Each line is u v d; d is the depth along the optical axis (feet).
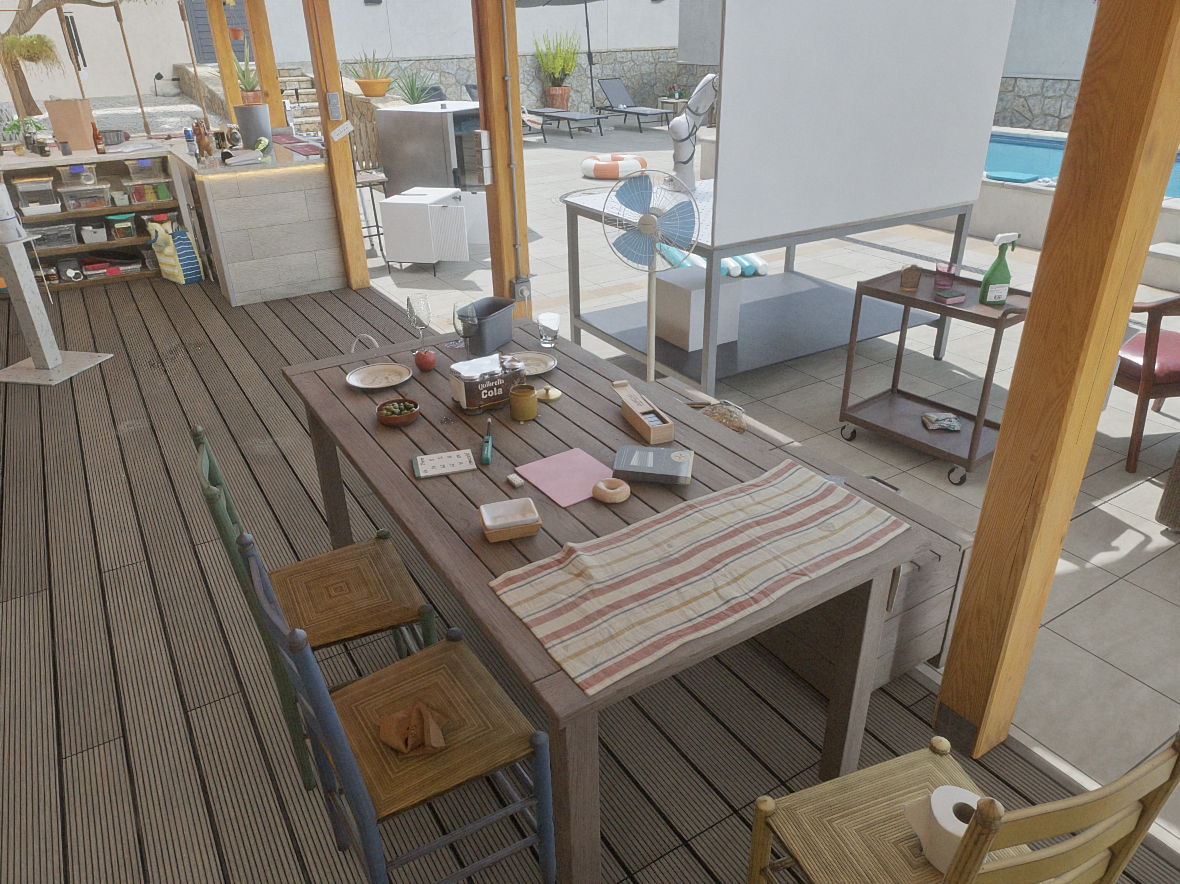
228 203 18.062
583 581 5.231
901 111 12.089
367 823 4.846
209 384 14.794
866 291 11.136
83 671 8.185
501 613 4.991
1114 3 4.627
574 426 7.297
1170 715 7.368
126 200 20.535
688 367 12.972
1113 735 7.179
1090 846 3.610
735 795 6.709
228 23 44.119
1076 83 32.258
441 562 5.481
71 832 6.532
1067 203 5.126
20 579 9.604
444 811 6.633
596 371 8.434
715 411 9.199
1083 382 5.404
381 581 6.955
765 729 7.325
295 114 38.193
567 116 45.700
